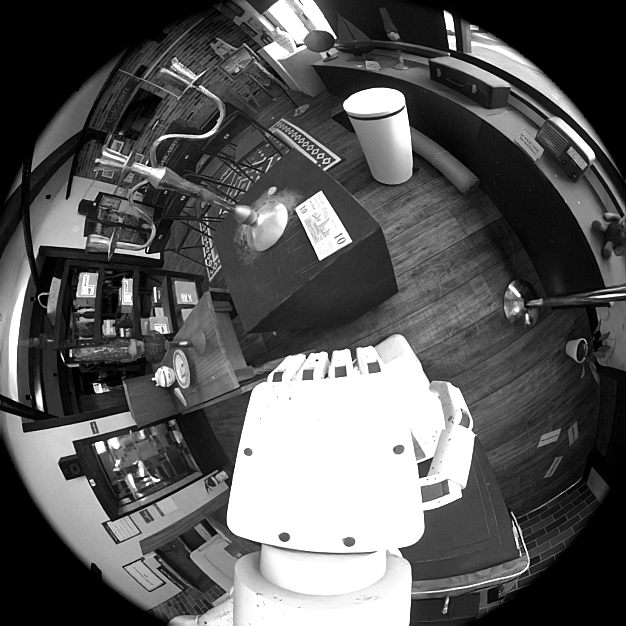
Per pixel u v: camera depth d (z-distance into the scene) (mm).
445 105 359
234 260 418
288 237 341
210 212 1913
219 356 603
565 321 443
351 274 394
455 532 236
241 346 1600
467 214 753
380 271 474
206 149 751
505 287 684
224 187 1796
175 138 110
